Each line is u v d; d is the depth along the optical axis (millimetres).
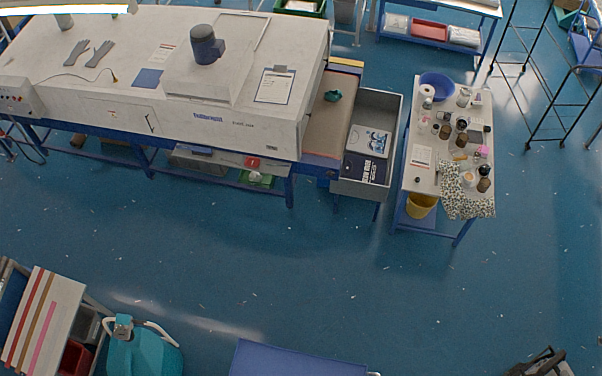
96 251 3709
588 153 4355
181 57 2864
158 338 2787
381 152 3738
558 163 4271
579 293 3512
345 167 3625
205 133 3164
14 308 2702
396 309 3491
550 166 4248
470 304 3501
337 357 3286
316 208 3972
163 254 3717
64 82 3053
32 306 2596
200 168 4111
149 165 3959
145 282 3576
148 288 3548
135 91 2976
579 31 5313
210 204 3982
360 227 3878
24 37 3418
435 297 3540
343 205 3990
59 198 3991
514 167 4231
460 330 3385
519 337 3330
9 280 2633
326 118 3454
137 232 3821
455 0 4425
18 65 3203
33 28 3484
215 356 3270
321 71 3470
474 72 4938
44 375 2349
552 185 4124
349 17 5227
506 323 3401
